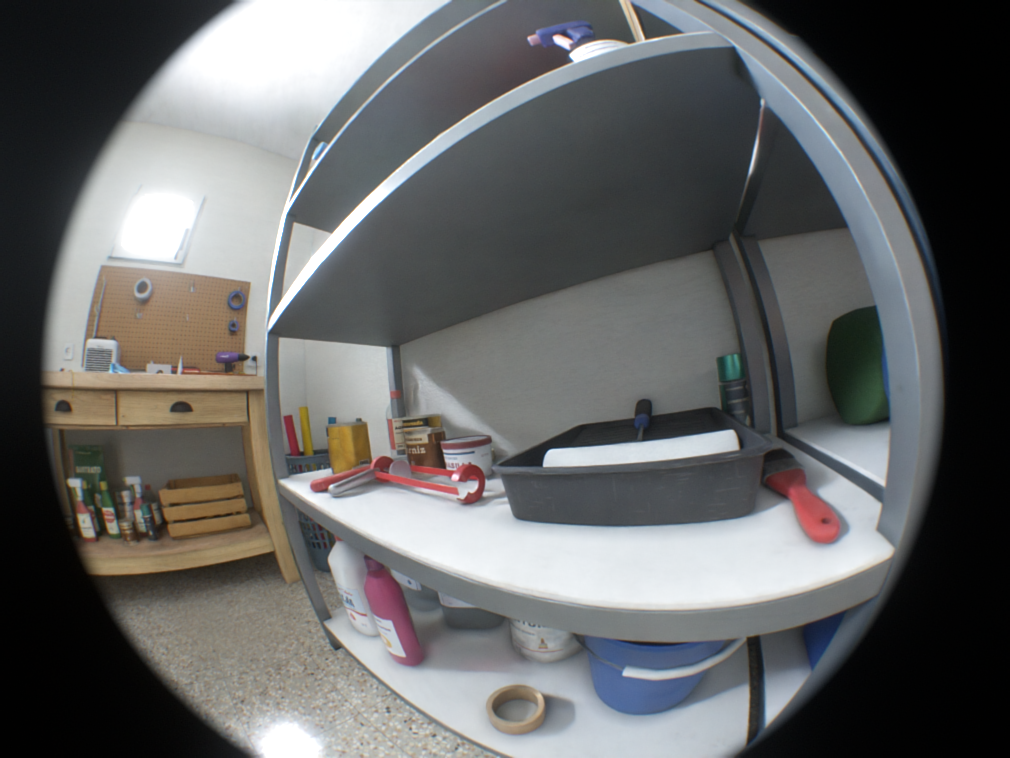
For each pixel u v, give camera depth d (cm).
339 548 51.1
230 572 69.0
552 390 64.3
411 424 69.3
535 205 31.2
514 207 31.3
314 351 145.5
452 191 27.0
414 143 50.5
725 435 22.9
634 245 42.2
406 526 28.6
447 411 82.5
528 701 26.9
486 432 74.5
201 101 48.6
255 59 47.6
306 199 58.1
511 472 26.8
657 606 10.8
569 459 32.0
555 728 19.5
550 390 64.6
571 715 21.9
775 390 34.8
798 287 32.5
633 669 17.0
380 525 28.9
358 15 51.3
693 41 7.1
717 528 16.0
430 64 30.1
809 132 5.1
